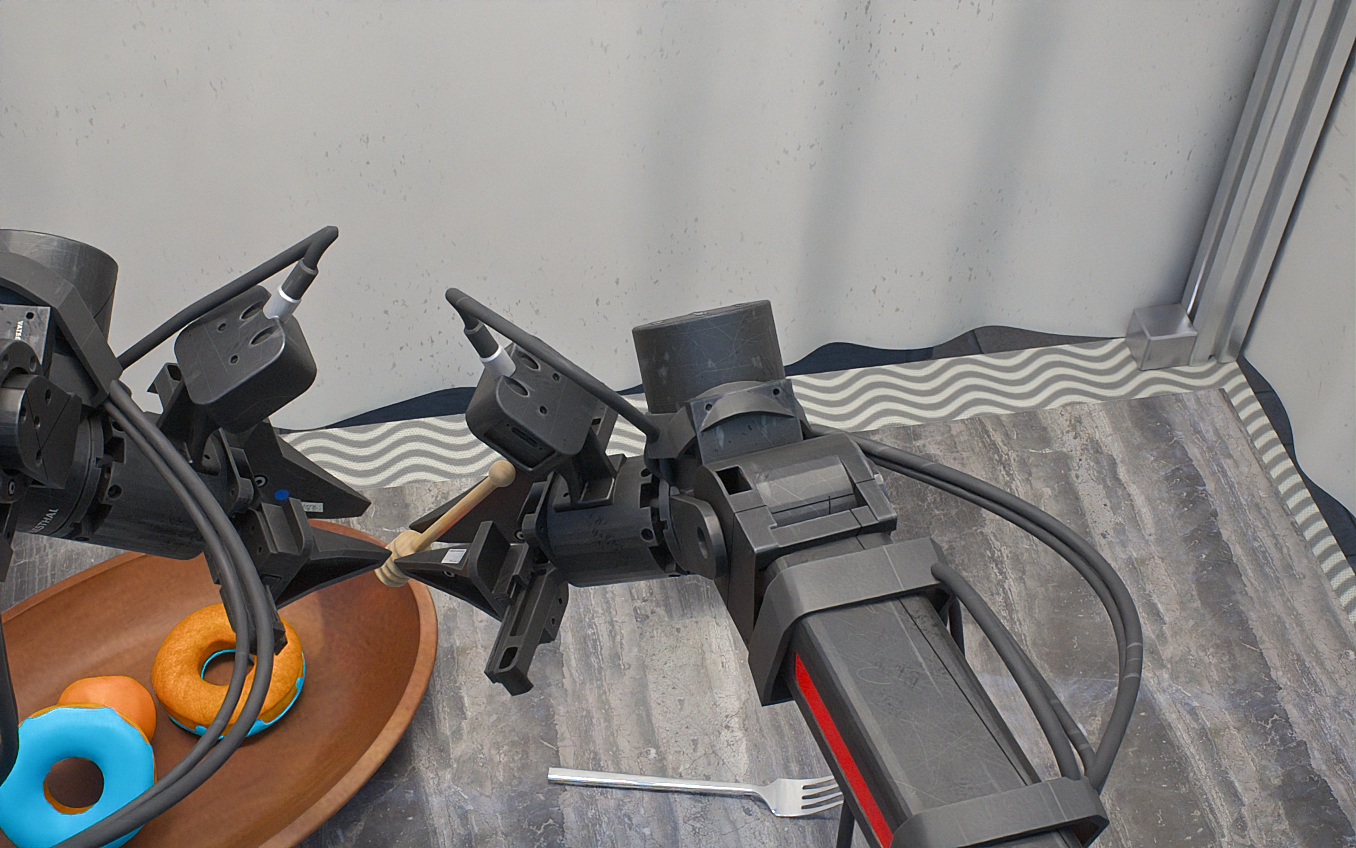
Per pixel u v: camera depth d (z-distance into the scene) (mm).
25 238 699
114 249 1174
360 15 1083
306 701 1140
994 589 1226
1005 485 1291
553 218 1227
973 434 1325
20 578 1221
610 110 1161
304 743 1119
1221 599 1223
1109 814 1107
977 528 1263
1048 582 1231
